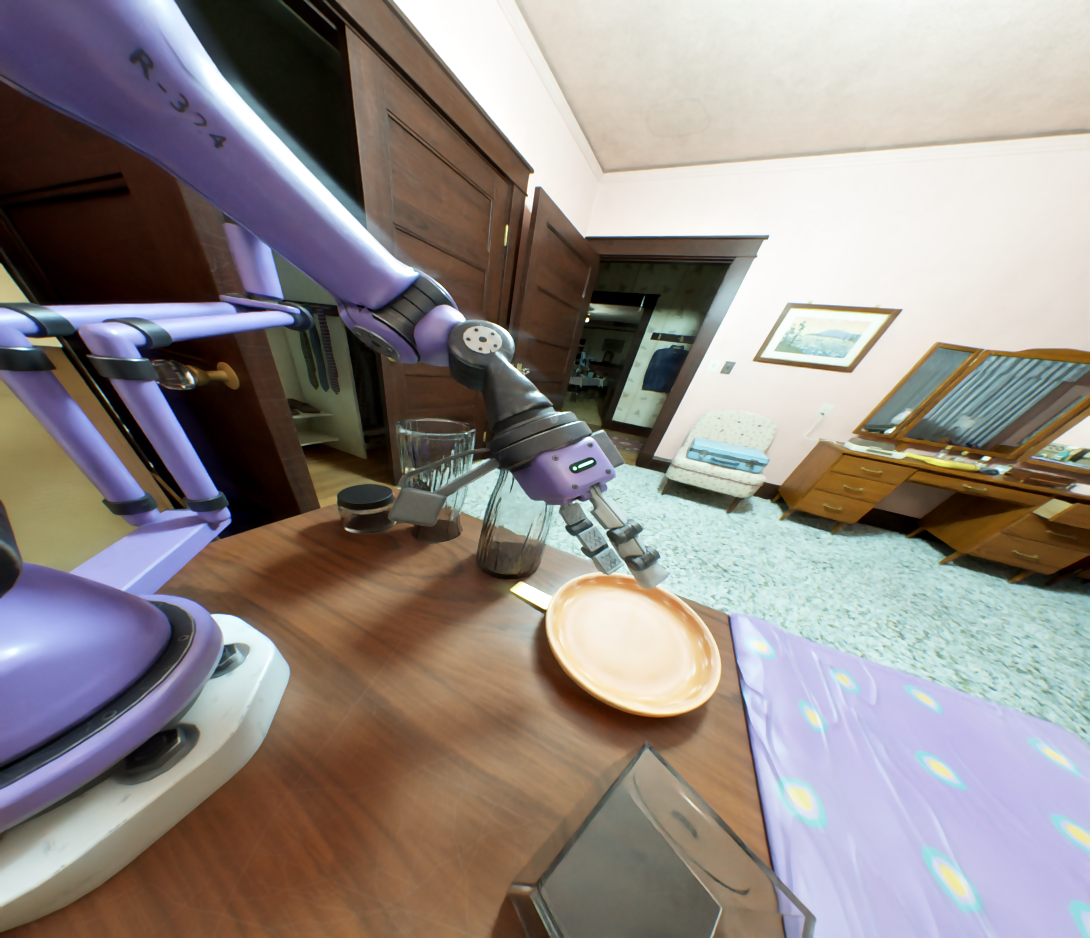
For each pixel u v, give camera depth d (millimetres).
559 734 207
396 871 144
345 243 125
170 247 339
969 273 1552
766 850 168
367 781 172
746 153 1648
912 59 1098
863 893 154
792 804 183
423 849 151
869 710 251
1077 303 1458
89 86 75
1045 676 1100
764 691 249
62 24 66
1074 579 1895
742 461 1879
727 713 236
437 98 1035
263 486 563
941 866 170
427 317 162
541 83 1347
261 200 105
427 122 1061
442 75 1017
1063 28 954
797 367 2019
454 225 1330
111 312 208
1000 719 259
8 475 336
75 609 121
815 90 1258
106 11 68
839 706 251
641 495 2189
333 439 2081
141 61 74
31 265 558
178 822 149
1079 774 226
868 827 181
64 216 437
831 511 1899
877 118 1339
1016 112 1226
